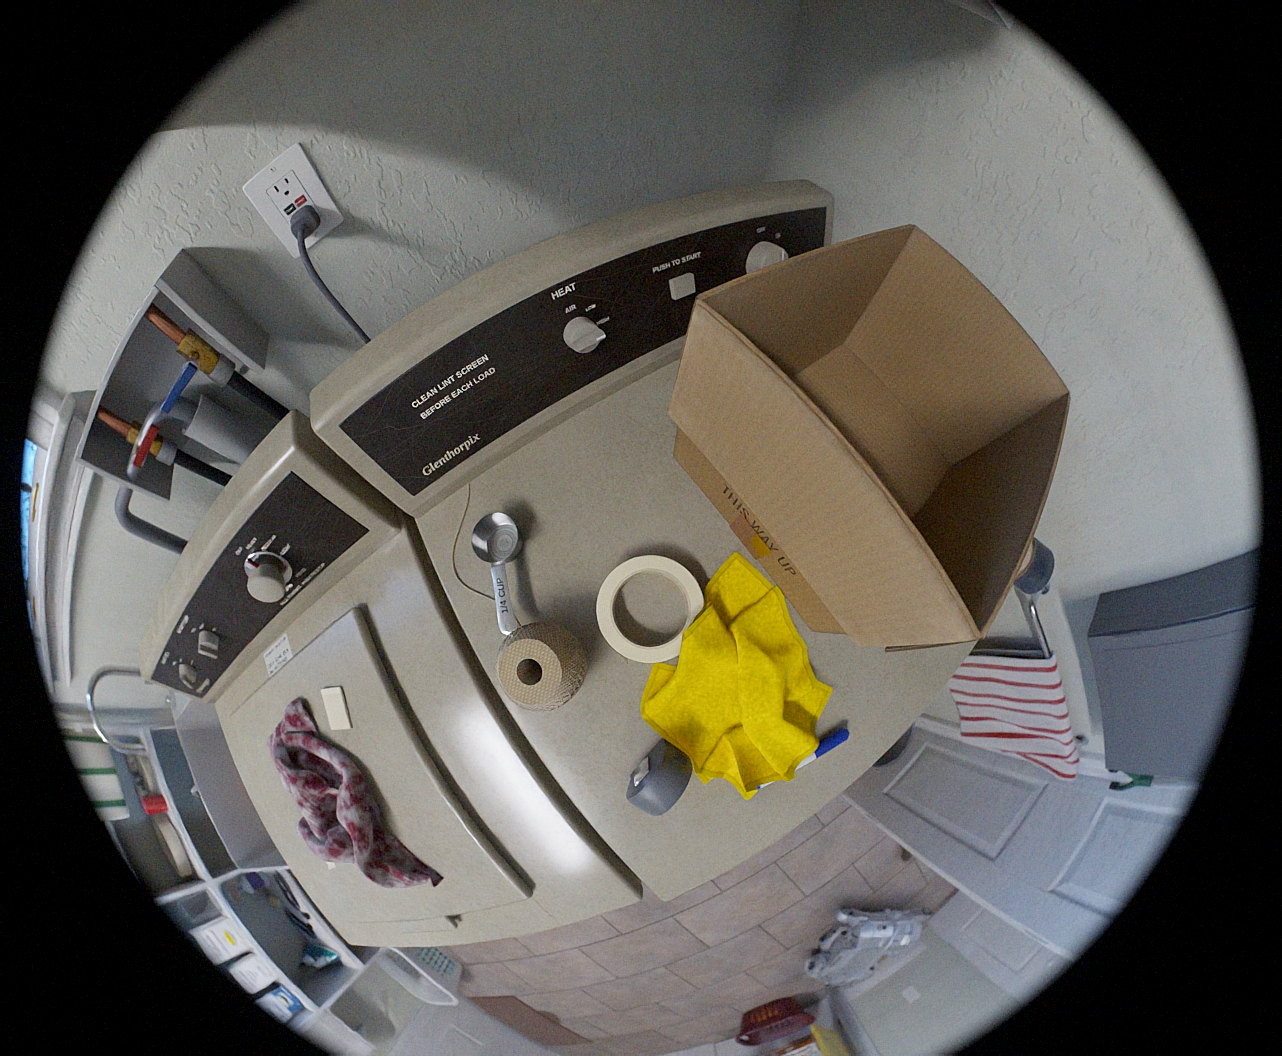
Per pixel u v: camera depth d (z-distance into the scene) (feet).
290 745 0.844
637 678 1.133
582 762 1.050
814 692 1.096
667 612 1.193
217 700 0.988
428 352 0.880
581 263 0.939
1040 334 0.739
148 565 0.682
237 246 0.420
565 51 0.504
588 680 1.132
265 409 0.863
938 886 2.506
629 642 1.092
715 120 0.996
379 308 1.064
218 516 0.711
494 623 1.185
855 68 0.521
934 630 0.519
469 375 1.008
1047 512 1.053
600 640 1.170
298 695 1.009
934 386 1.180
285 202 0.445
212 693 0.925
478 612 1.196
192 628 0.712
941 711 2.564
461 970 2.154
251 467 0.756
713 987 2.260
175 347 0.416
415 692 1.107
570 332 1.051
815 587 0.823
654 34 0.509
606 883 0.897
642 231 0.958
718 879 3.057
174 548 0.691
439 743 1.054
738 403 0.695
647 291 1.126
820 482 0.620
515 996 2.068
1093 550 0.808
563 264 0.919
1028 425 0.793
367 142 0.484
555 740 1.072
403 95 0.408
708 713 1.091
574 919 0.831
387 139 0.520
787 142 1.138
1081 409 0.693
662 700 1.050
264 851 1.043
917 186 0.814
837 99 0.731
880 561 0.579
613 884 0.895
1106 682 0.592
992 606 0.453
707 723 1.081
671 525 1.276
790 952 2.455
